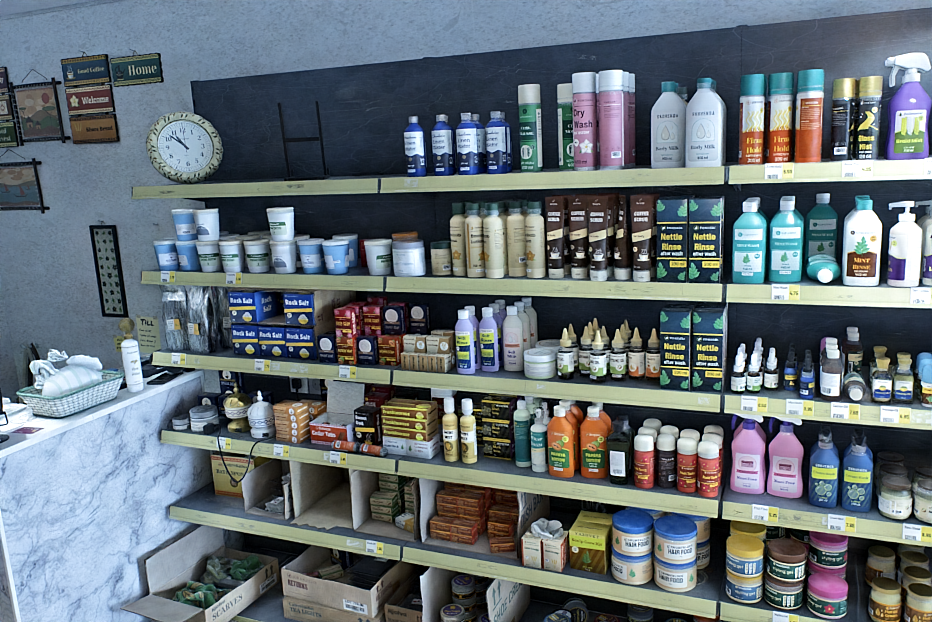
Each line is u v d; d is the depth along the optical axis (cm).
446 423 248.6
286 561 326.2
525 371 235.0
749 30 222.8
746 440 216.3
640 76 237.0
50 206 362.0
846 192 221.6
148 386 295.6
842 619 209.7
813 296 194.5
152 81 322.7
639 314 252.4
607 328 257.6
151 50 320.7
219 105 299.8
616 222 228.4
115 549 278.4
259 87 291.1
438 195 271.6
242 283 263.9
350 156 282.0
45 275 372.9
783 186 227.8
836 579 213.8
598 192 249.4
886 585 205.8
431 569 265.2
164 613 271.6
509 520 260.0
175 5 311.5
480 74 256.6
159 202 335.8
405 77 267.3
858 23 212.0
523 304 244.8
